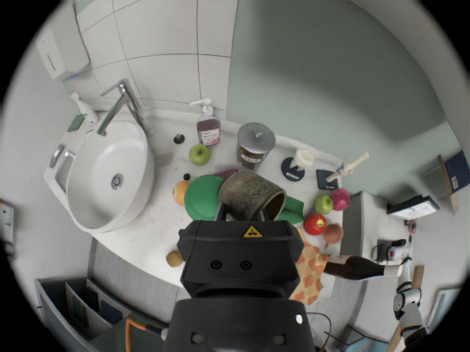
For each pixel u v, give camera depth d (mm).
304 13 145
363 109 300
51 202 371
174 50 273
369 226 624
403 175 445
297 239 108
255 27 206
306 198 495
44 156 290
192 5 153
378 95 235
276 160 543
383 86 204
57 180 322
